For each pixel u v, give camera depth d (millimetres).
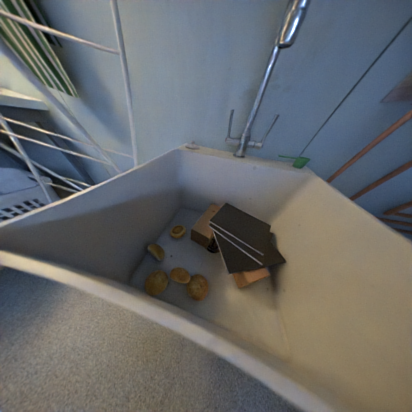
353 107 359
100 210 230
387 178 403
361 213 248
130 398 539
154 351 616
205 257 447
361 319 211
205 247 472
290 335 306
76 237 205
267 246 400
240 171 442
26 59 500
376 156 412
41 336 640
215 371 596
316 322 262
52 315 688
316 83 347
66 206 184
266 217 540
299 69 340
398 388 179
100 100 548
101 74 486
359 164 432
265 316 341
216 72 381
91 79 509
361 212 249
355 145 404
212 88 404
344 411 105
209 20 336
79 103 591
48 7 435
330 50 318
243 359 86
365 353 202
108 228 255
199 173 499
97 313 695
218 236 410
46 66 475
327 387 223
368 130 380
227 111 429
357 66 323
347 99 353
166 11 351
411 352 175
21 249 151
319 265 285
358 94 345
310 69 336
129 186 282
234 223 447
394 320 187
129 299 102
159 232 485
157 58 405
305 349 271
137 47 407
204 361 611
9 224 147
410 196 463
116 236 280
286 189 436
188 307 333
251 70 360
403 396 177
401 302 186
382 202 492
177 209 622
